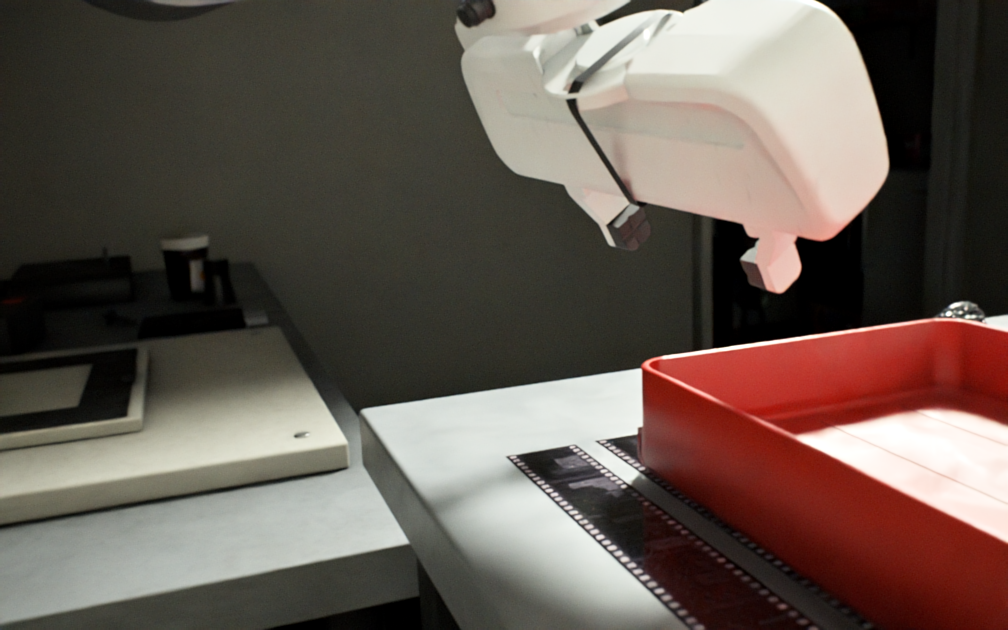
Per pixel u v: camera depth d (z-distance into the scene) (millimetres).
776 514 296
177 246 1400
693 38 318
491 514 351
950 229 2542
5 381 843
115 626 500
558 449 418
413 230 1985
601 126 376
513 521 344
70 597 503
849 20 3803
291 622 535
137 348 943
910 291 3106
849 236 3332
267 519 594
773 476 295
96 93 1722
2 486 613
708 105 307
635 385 515
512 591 292
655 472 374
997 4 2429
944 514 228
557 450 416
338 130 1890
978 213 2538
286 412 750
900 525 243
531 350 2136
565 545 323
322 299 1943
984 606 219
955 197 2513
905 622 245
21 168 1701
